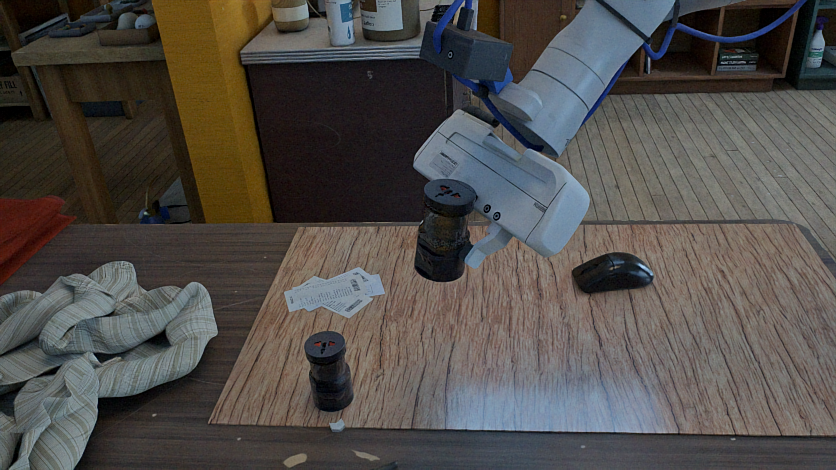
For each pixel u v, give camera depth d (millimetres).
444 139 721
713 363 888
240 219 1935
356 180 1998
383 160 1958
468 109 736
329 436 824
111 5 2174
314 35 1883
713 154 3110
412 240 1192
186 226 1286
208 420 857
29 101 3930
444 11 1848
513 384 877
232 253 1194
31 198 3131
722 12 3511
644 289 1033
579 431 804
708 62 3718
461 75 561
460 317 1001
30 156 3558
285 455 802
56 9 4166
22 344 953
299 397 880
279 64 1838
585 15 640
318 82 1855
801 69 3633
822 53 3696
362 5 1769
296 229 1252
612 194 2841
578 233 1180
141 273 1156
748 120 3418
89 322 927
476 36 568
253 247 1207
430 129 1898
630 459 768
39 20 4305
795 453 760
